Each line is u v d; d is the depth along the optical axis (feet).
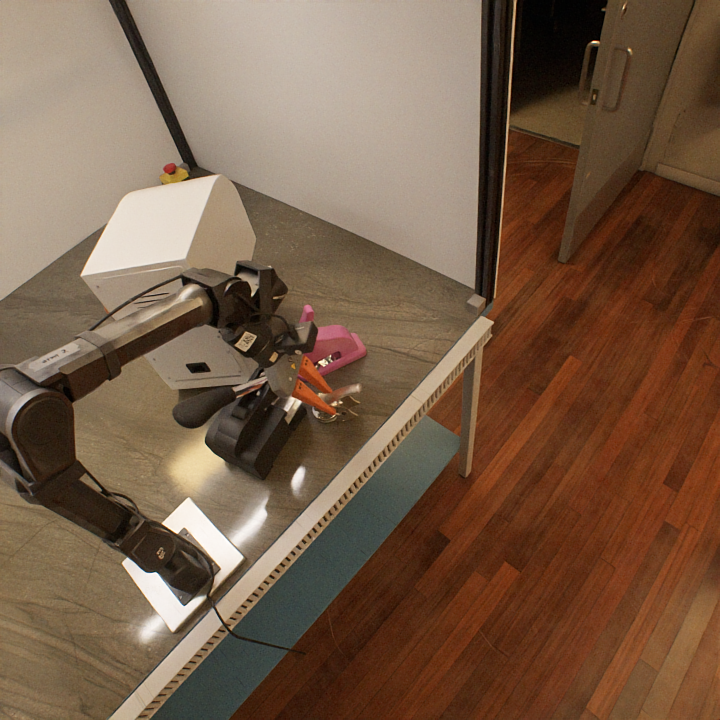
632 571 4.549
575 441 5.520
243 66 3.159
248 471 2.554
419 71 2.260
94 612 2.250
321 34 2.494
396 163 2.864
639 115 6.825
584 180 6.063
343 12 2.289
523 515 5.101
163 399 3.030
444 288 3.256
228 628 2.113
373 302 3.270
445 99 2.282
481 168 2.327
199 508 2.502
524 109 10.442
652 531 4.749
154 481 2.675
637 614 4.303
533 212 8.123
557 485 5.239
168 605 2.196
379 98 2.569
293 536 2.388
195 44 3.341
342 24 2.350
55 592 2.336
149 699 1.988
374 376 2.903
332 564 4.372
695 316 6.321
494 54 1.837
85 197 4.195
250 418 2.436
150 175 4.597
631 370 5.971
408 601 4.742
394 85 2.431
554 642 4.288
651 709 3.833
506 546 4.930
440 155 2.578
